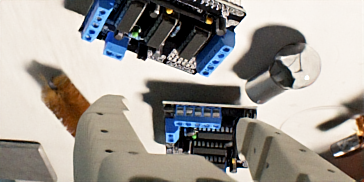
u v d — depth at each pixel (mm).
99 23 243
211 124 286
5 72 324
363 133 275
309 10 242
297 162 115
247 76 283
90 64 302
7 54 311
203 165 81
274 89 260
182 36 250
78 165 114
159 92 309
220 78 289
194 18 237
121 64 297
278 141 127
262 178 131
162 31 242
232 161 318
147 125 336
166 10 238
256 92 269
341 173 113
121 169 76
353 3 234
